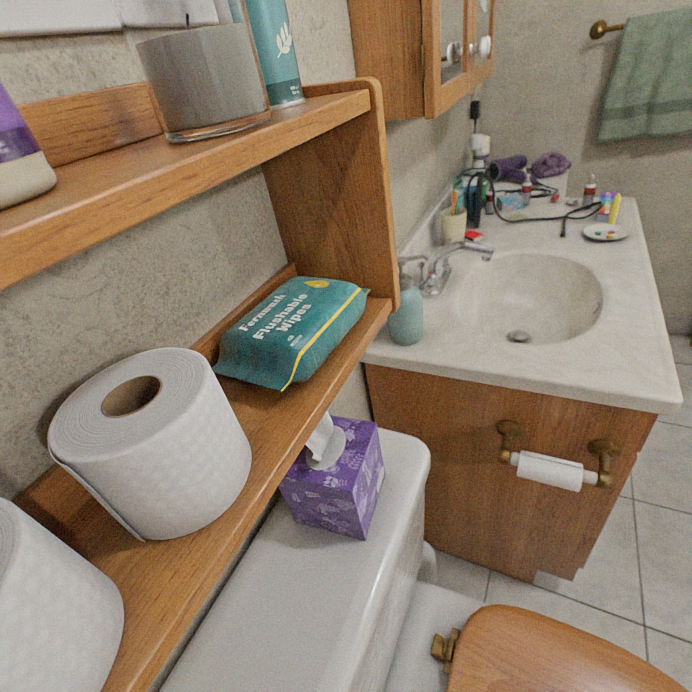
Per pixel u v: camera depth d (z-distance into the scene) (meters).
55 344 0.307
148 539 0.299
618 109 1.401
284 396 0.402
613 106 1.395
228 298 0.470
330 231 0.501
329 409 0.763
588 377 0.656
